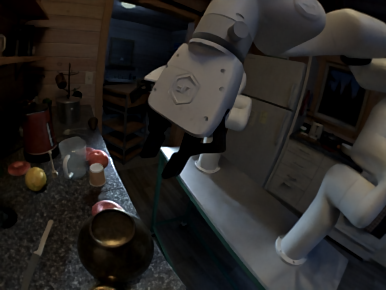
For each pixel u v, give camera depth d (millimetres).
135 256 213
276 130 1564
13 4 445
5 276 121
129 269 198
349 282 451
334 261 237
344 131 1355
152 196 1618
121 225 244
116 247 201
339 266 213
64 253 248
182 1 1503
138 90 407
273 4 140
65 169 421
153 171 2044
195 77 175
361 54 156
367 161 187
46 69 1064
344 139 1361
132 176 1870
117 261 194
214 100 162
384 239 439
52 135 569
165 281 249
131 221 260
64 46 1086
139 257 217
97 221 239
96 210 377
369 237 594
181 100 183
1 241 186
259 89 1709
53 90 1160
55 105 1212
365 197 156
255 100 1765
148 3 1316
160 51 4404
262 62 1636
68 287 177
